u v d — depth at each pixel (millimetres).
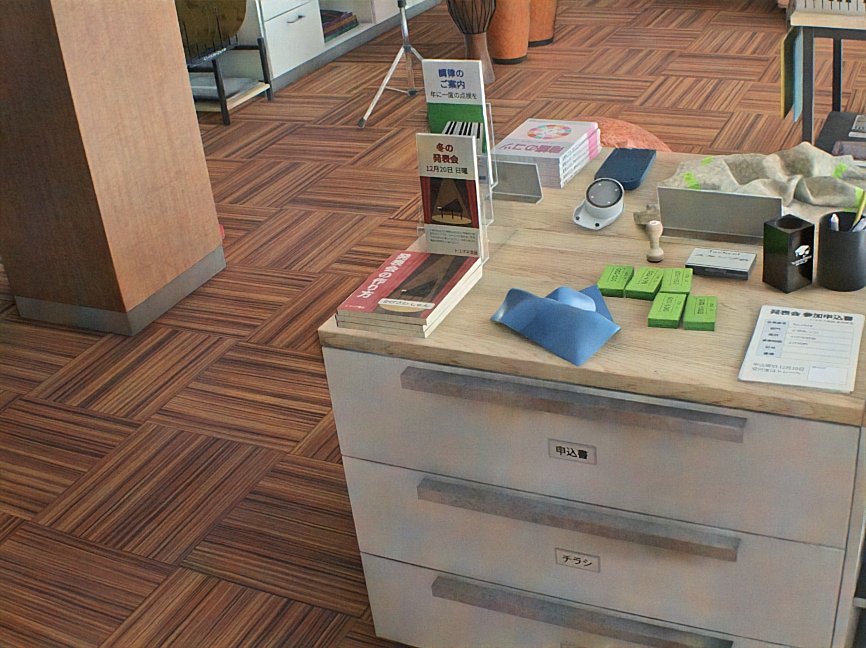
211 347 3234
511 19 5368
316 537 2412
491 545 1770
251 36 5337
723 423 1441
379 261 3624
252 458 2707
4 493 2677
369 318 1672
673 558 1617
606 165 2125
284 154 4674
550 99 4945
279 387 2992
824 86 4769
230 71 5496
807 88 3213
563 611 1750
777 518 1499
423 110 4995
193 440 2806
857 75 4877
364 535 1894
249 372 3081
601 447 1577
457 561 1823
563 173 2101
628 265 1785
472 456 1695
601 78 5157
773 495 1484
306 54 5633
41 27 2913
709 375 1472
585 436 1580
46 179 3190
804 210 1861
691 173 1981
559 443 1605
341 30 6029
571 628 1745
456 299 1729
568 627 1747
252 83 5301
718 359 1504
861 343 1496
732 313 1611
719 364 1493
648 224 1762
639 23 6023
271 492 2576
